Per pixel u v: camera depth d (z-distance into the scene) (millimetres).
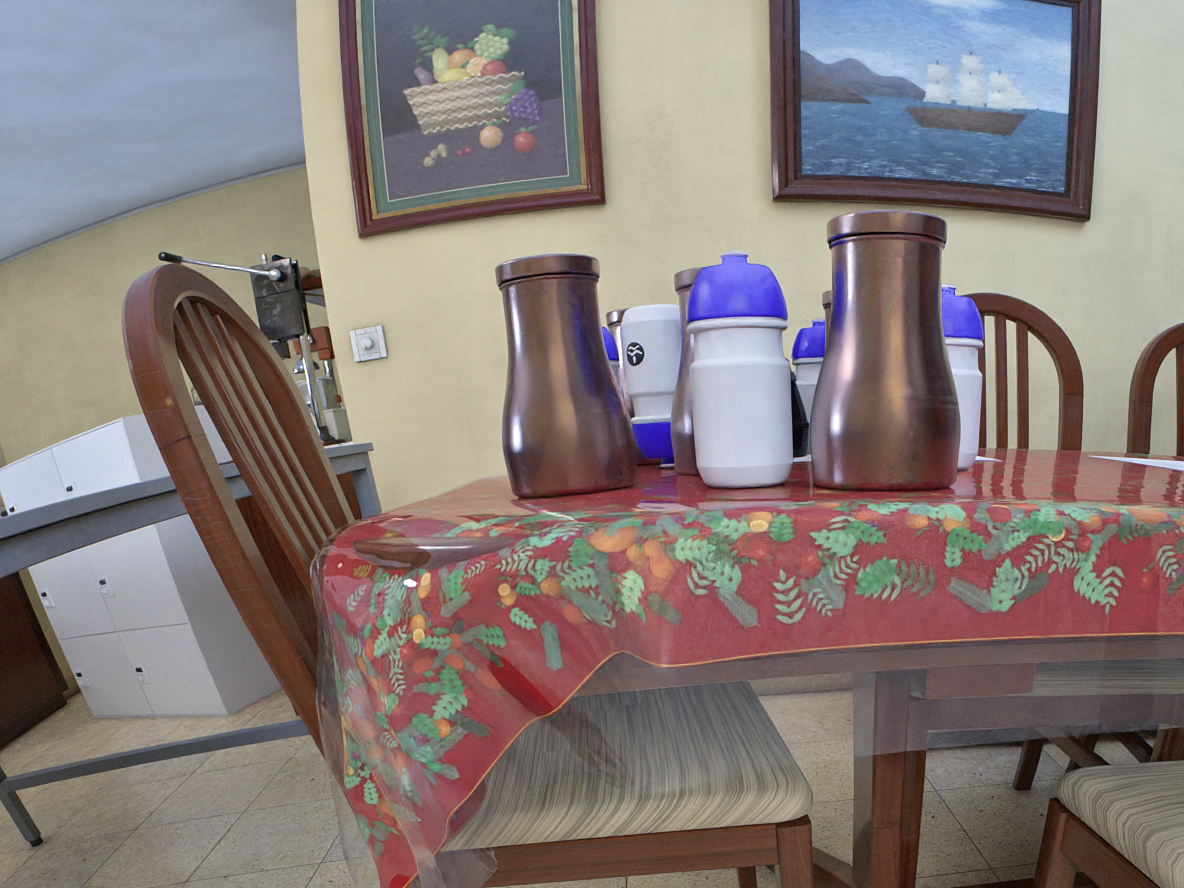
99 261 2574
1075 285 1548
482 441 1607
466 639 408
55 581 2001
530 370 494
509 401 513
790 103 1189
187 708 2270
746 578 388
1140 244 1486
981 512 390
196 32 1194
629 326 653
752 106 1202
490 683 435
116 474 1708
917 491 492
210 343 483
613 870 738
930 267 413
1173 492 570
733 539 374
